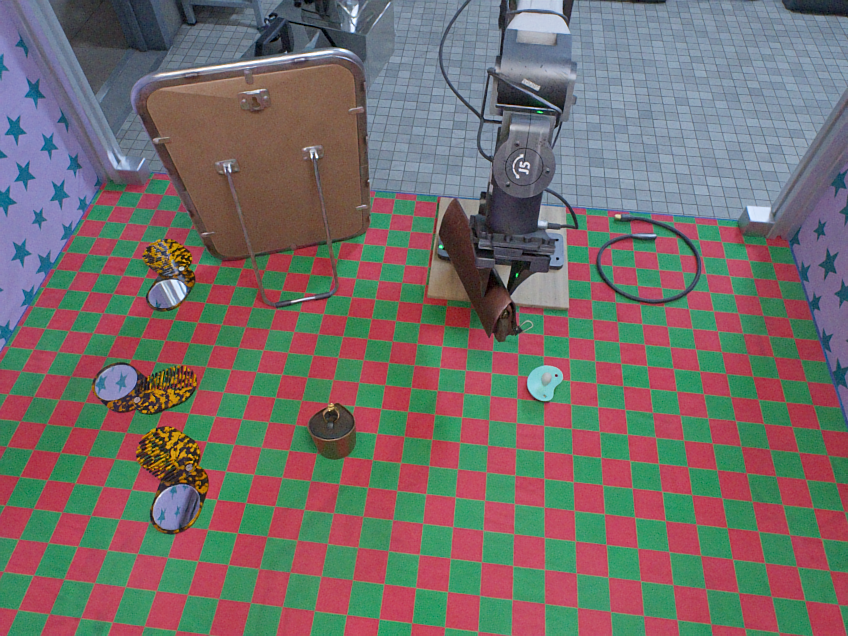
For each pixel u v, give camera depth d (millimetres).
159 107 679
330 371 880
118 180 1093
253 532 748
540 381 859
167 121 700
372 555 732
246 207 878
